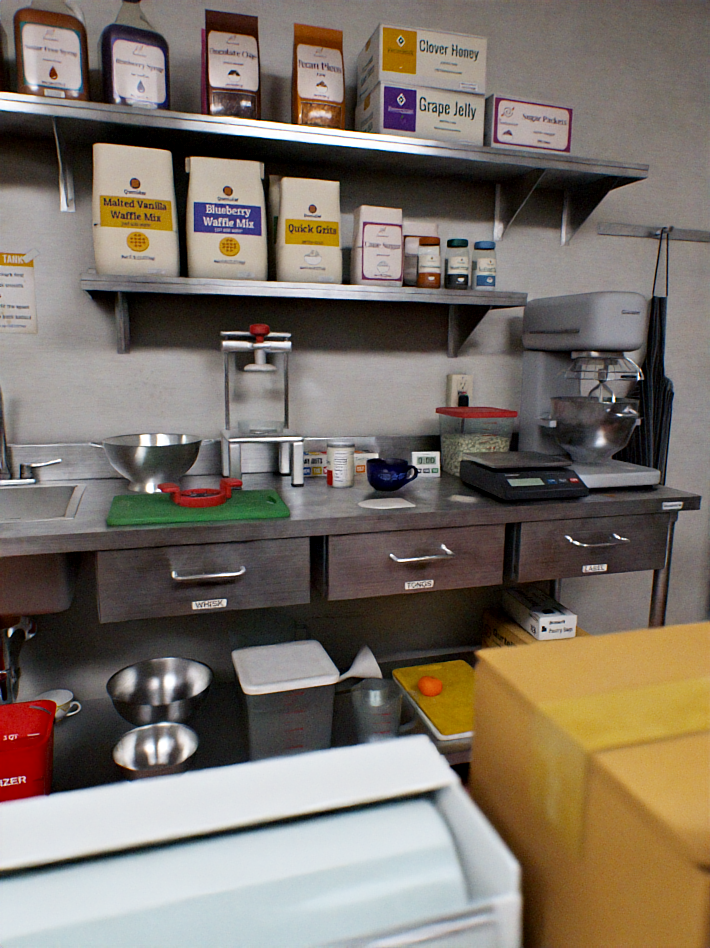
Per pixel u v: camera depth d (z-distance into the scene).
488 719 0.443
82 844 0.349
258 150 1.811
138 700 1.948
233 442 1.766
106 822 0.365
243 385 2.012
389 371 2.138
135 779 1.552
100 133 1.686
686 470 2.550
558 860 0.372
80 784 1.613
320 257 1.742
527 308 2.097
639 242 2.321
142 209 1.619
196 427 1.993
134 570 1.420
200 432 1.999
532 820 0.396
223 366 1.986
